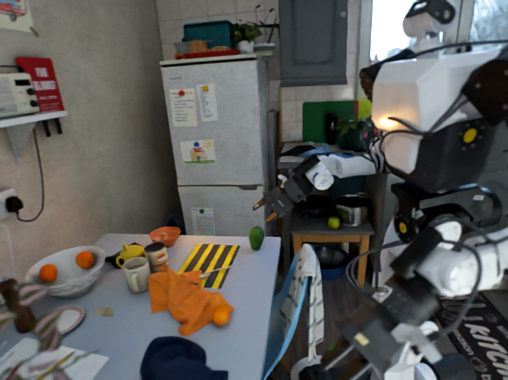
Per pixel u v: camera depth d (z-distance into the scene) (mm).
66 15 1301
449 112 584
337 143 2230
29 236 1142
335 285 2162
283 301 1253
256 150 1793
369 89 892
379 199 1932
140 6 1916
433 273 476
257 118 1721
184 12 2120
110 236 1403
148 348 765
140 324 867
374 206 2070
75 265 1097
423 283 481
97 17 1508
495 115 518
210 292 981
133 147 1882
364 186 2418
